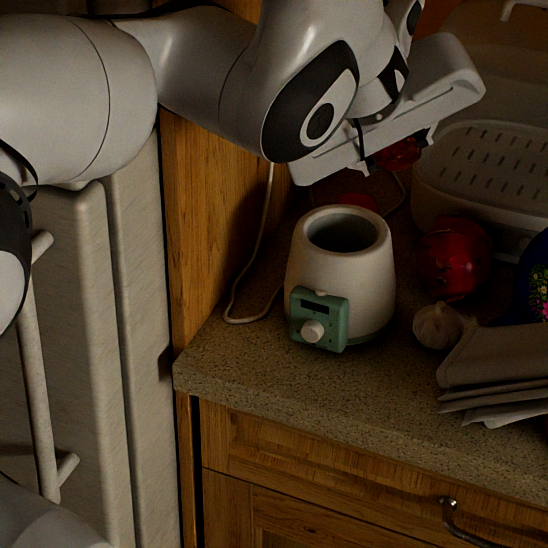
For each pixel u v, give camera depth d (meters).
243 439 1.602
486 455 1.404
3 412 1.506
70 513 1.021
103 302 1.368
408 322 1.579
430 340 1.517
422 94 1.206
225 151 1.510
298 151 1.080
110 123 0.865
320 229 1.553
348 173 1.837
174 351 1.557
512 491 1.405
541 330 1.428
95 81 0.850
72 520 1.008
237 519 1.680
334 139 1.242
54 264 1.335
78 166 0.868
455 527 1.470
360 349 1.540
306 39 1.048
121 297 1.416
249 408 1.505
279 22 1.046
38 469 1.433
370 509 1.566
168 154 1.392
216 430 1.604
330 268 1.478
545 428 1.415
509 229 1.623
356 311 1.504
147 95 0.893
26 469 1.548
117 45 0.881
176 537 1.740
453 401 1.439
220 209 1.539
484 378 1.407
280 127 1.054
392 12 1.176
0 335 0.797
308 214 1.537
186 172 1.424
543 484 1.381
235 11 1.440
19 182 0.839
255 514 1.660
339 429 1.463
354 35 1.081
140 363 1.493
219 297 1.605
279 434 1.569
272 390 1.484
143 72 0.892
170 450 1.644
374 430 1.441
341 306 1.479
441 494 1.506
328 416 1.459
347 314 1.495
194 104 1.094
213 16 1.102
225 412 1.579
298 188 1.776
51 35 0.839
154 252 1.454
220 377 1.501
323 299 1.488
